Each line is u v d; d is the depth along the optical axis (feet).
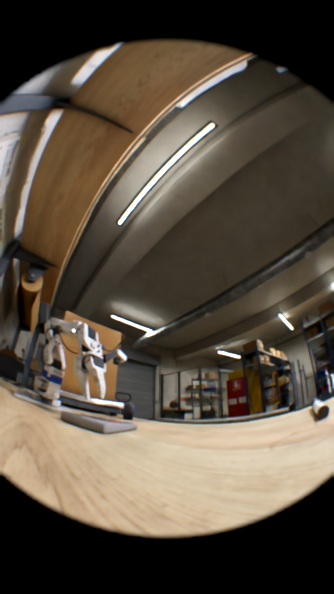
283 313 12.872
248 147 4.161
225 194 6.957
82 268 10.752
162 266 10.666
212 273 11.070
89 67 0.406
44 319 2.072
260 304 13.895
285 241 8.675
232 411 9.617
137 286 12.158
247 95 2.895
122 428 0.761
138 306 14.117
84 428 0.625
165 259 10.225
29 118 0.537
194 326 16.786
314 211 6.686
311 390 12.872
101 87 0.632
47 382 1.059
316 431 0.231
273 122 3.051
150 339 14.107
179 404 14.894
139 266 10.673
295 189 6.027
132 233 7.373
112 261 8.654
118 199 7.244
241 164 4.758
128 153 2.123
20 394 0.791
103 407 1.752
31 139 0.828
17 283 3.033
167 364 20.404
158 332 13.393
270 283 11.714
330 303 7.096
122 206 7.549
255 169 5.741
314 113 1.898
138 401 15.221
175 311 14.629
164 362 20.280
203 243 9.265
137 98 0.801
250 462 0.222
